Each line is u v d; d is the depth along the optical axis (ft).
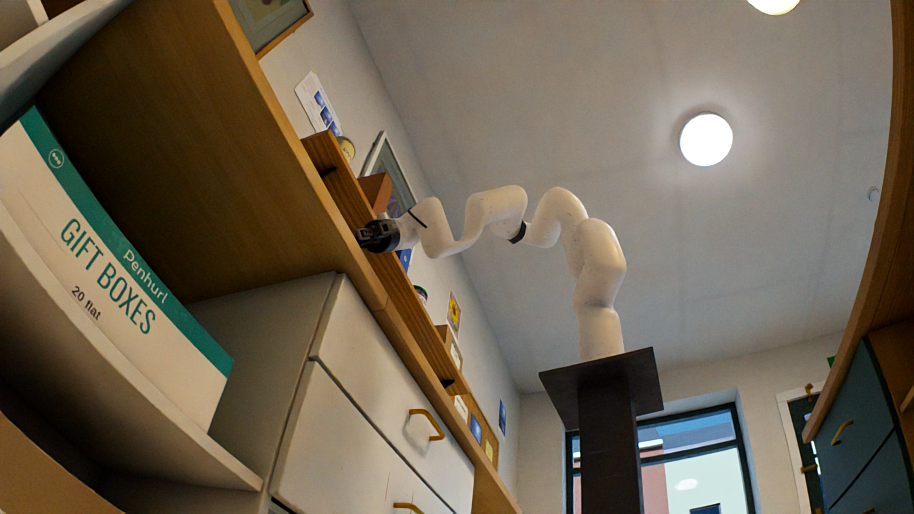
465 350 9.767
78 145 2.268
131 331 1.445
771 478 9.310
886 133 6.802
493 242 10.298
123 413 1.547
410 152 8.731
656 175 8.726
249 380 2.362
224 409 2.271
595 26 6.954
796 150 7.728
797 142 7.605
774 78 6.857
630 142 8.340
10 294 1.137
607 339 3.246
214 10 1.752
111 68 1.930
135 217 2.635
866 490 2.496
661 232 9.617
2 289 1.127
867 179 7.687
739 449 10.875
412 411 3.193
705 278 10.310
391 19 7.253
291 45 5.299
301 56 5.505
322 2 6.196
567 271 10.630
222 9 1.789
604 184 9.031
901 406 2.187
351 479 2.382
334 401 2.399
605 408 2.871
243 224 2.604
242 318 2.770
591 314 3.440
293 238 2.642
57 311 1.145
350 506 2.310
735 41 6.590
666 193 8.964
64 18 1.097
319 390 2.295
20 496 0.883
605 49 7.207
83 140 2.244
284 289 2.822
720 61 6.919
